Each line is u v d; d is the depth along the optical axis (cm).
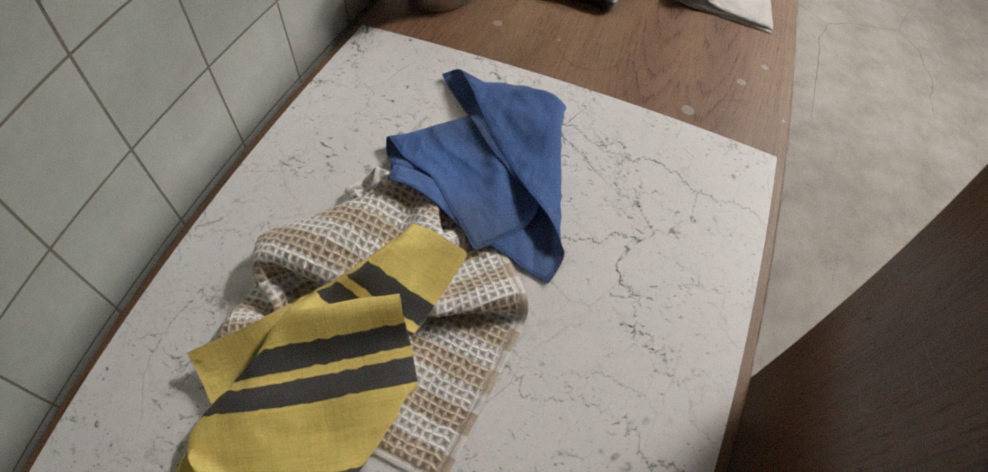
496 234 46.0
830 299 133.3
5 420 33.2
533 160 49.8
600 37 61.8
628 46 61.1
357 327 38.3
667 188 50.3
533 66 58.8
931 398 21.9
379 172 48.4
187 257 45.5
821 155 159.8
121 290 42.9
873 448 25.3
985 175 22.7
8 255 30.9
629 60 59.8
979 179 23.2
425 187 45.2
